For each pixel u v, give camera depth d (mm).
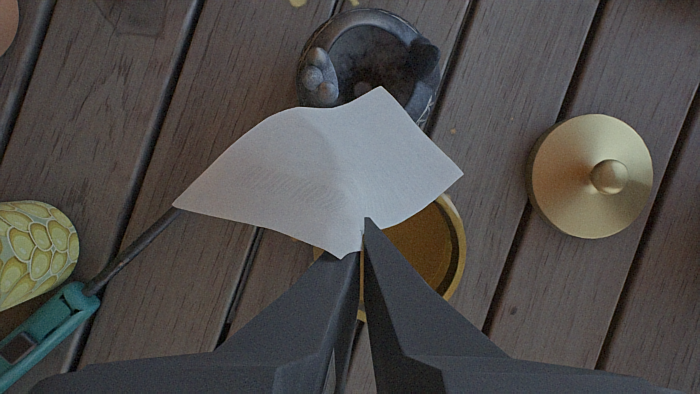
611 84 307
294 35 293
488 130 304
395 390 80
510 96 304
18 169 286
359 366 303
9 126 290
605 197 297
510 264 312
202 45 290
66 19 284
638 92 309
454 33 300
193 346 296
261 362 55
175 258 293
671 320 316
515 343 309
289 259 298
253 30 292
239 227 295
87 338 307
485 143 304
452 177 217
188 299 295
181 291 294
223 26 290
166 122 290
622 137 298
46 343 270
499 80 303
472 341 74
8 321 288
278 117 160
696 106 315
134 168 290
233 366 51
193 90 290
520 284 308
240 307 297
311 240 103
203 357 61
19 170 286
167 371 50
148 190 291
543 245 308
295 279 299
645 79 309
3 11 269
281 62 293
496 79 303
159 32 288
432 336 75
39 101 285
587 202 297
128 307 292
